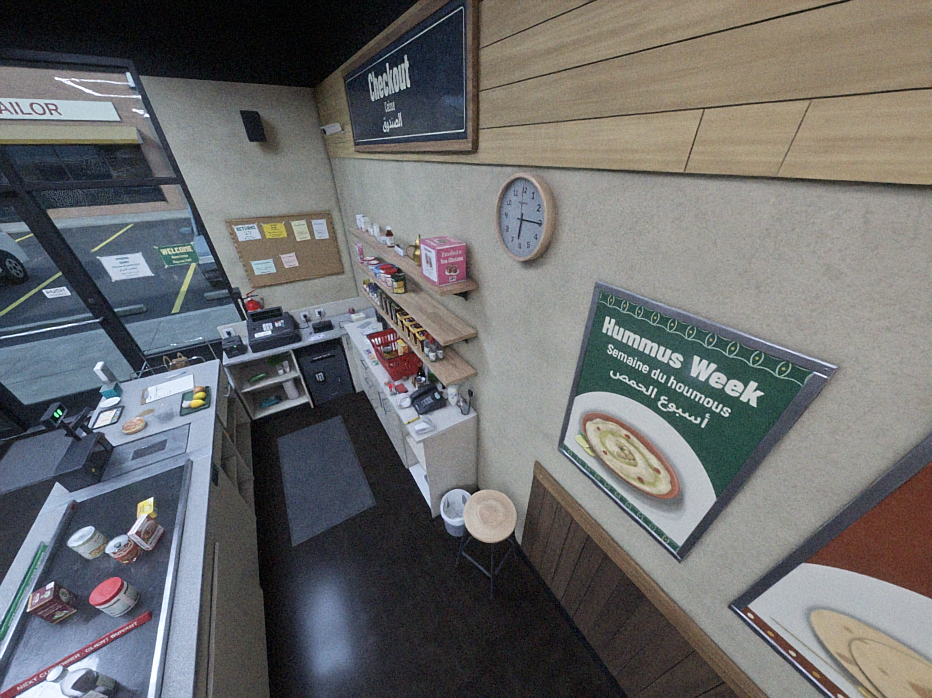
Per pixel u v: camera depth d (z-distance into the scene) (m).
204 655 1.184
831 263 0.558
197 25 2.531
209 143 2.880
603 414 1.123
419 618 1.880
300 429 3.171
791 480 0.706
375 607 1.927
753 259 0.648
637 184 0.798
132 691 1.033
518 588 2.007
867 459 0.592
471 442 2.190
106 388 2.237
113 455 1.851
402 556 2.171
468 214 1.481
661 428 0.941
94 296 2.948
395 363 2.490
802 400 0.639
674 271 0.785
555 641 1.788
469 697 1.605
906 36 0.426
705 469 0.862
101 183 2.653
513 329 1.449
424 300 2.102
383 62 1.670
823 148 0.516
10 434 3.085
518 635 1.811
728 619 0.946
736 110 0.593
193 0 2.464
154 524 1.429
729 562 0.890
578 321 1.101
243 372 3.220
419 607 1.926
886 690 0.664
